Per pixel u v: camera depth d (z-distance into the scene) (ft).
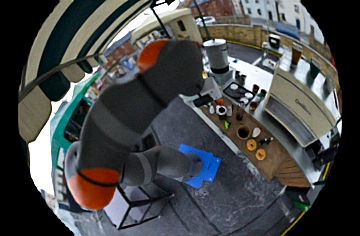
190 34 14.251
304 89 0.584
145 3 1.607
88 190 0.219
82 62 1.237
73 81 0.846
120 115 0.439
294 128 1.096
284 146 1.346
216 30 12.463
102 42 1.795
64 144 3.739
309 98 0.506
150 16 9.841
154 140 7.093
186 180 2.020
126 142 0.493
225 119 2.671
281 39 4.103
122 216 1.364
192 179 2.143
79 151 0.296
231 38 11.405
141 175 0.781
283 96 1.213
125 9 1.088
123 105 0.441
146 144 7.250
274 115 1.745
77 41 0.590
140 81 0.441
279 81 1.152
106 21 0.935
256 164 1.596
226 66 3.040
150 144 7.062
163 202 3.532
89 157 0.310
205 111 3.188
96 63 1.996
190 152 2.609
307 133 0.653
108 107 0.412
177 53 0.477
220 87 3.265
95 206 0.200
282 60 1.032
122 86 0.440
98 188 0.276
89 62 1.559
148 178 0.847
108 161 0.389
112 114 0.418
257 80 2.876
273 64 4.688
